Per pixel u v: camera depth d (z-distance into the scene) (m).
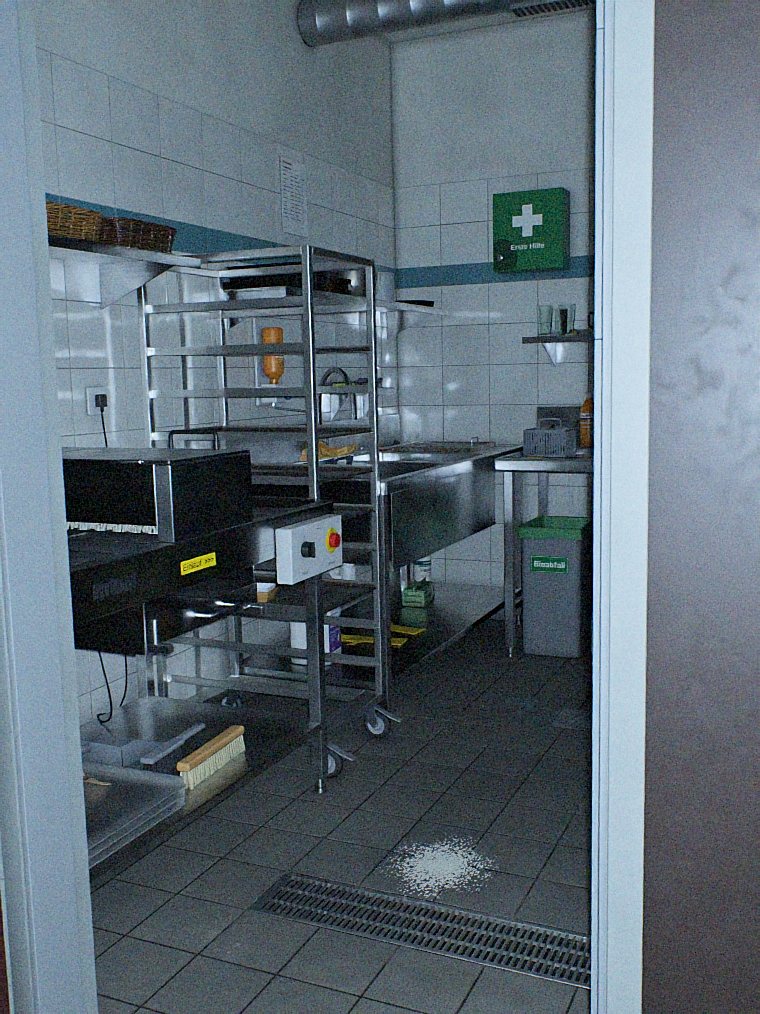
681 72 1.125
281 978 2.111
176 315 3.457
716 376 1.152
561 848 2.660
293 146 4.154
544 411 4.897
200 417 3.607
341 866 2.588
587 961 2.168
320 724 3.005
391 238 5.075
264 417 4.012
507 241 4.737
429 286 5.075
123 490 2.296
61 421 2.962
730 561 1.172
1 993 1.713
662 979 1.272
